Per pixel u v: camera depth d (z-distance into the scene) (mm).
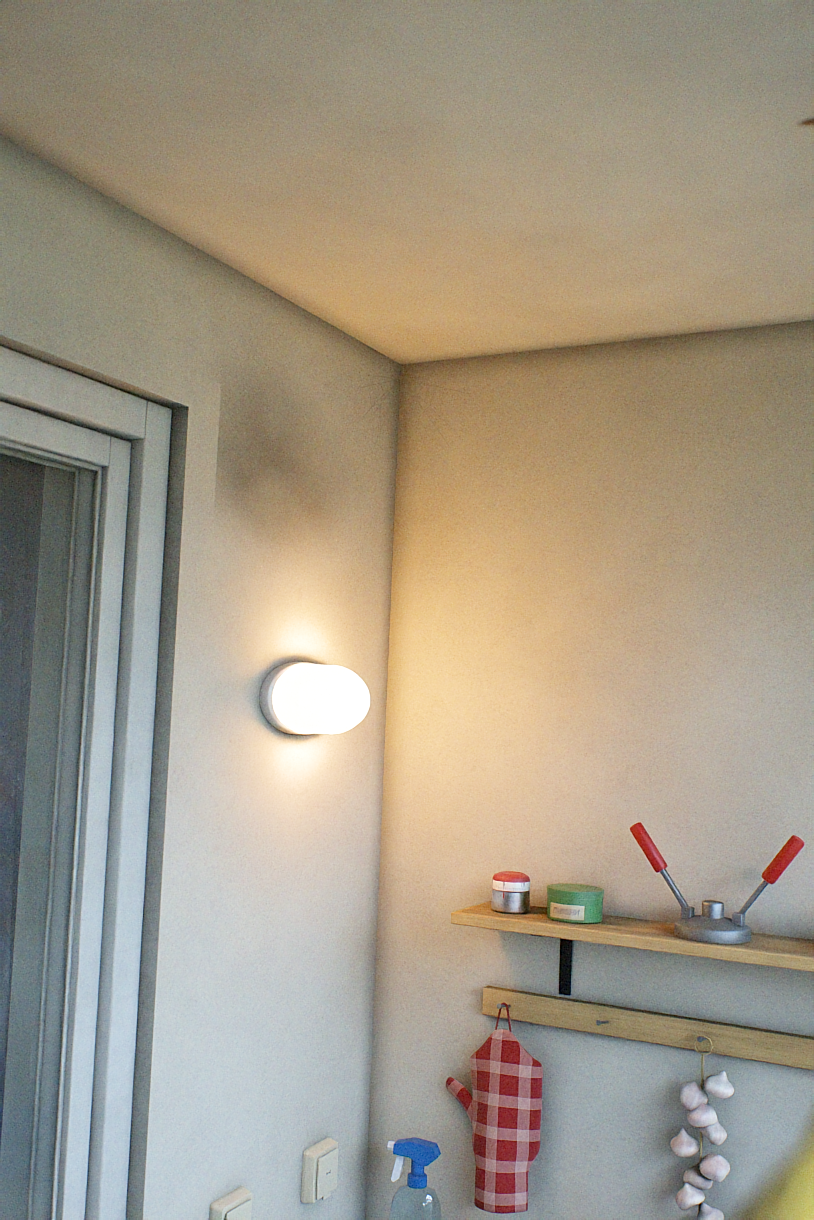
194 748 1715
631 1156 1937
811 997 1834
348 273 1799
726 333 1985
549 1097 2009
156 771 1672
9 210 1408
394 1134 2132
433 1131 2099
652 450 2026
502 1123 1975
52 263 1469
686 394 2007
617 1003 1970
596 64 1192
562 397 2110
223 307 1776
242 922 1817
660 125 1309
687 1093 1845
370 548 2164
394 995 2157
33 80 1269
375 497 2180
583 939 1843
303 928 1967
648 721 1988
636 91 1240
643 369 2046
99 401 1580
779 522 1919
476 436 2180
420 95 1266
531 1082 1981
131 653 1639
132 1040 1637
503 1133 1972
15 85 1281
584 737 2036
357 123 1333
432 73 1222
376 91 1262
